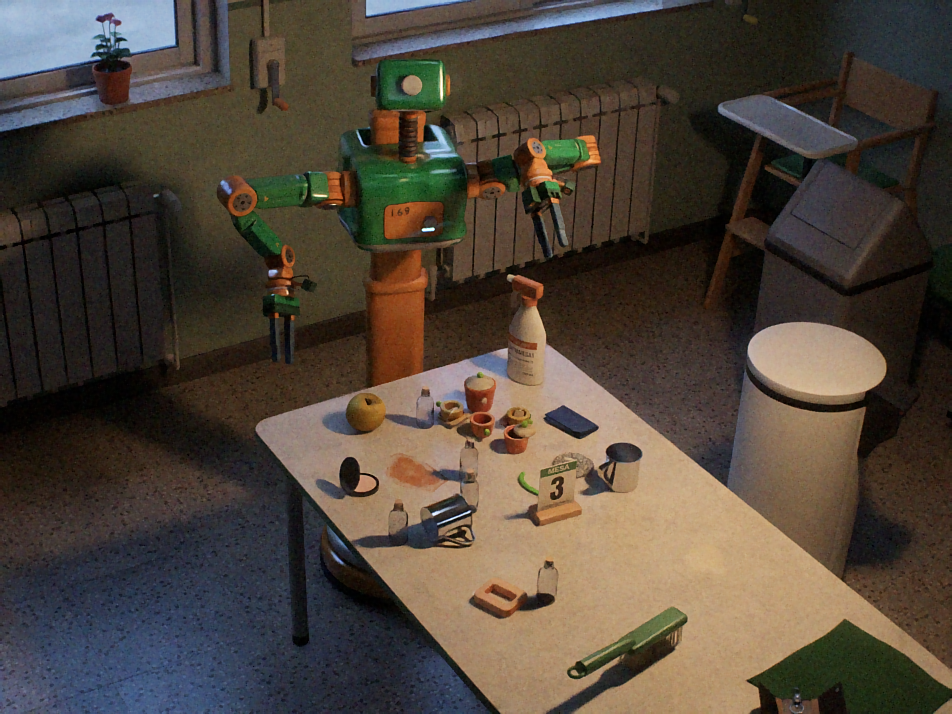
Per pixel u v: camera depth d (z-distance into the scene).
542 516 3.113
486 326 5.086
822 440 3.557
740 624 2.858
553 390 3.564
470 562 3.006
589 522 3.129
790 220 4.265
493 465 3.296
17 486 4.229
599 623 2.855
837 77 5.270
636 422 3.456
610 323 5.126
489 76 4.825
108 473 4.301
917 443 4.542
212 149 4.415
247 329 4.786
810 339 3.686
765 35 5.387
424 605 2.889
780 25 5.403
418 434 3.392
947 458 4.474
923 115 4.715
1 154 4.059
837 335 3.710
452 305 5.179
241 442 4.459
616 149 5.140
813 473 3.608
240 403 4.640
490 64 4.805
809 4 5.292
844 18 5.158
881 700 2.672
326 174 3.303
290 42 4.385
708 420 4.628
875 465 4.436
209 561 3.976
